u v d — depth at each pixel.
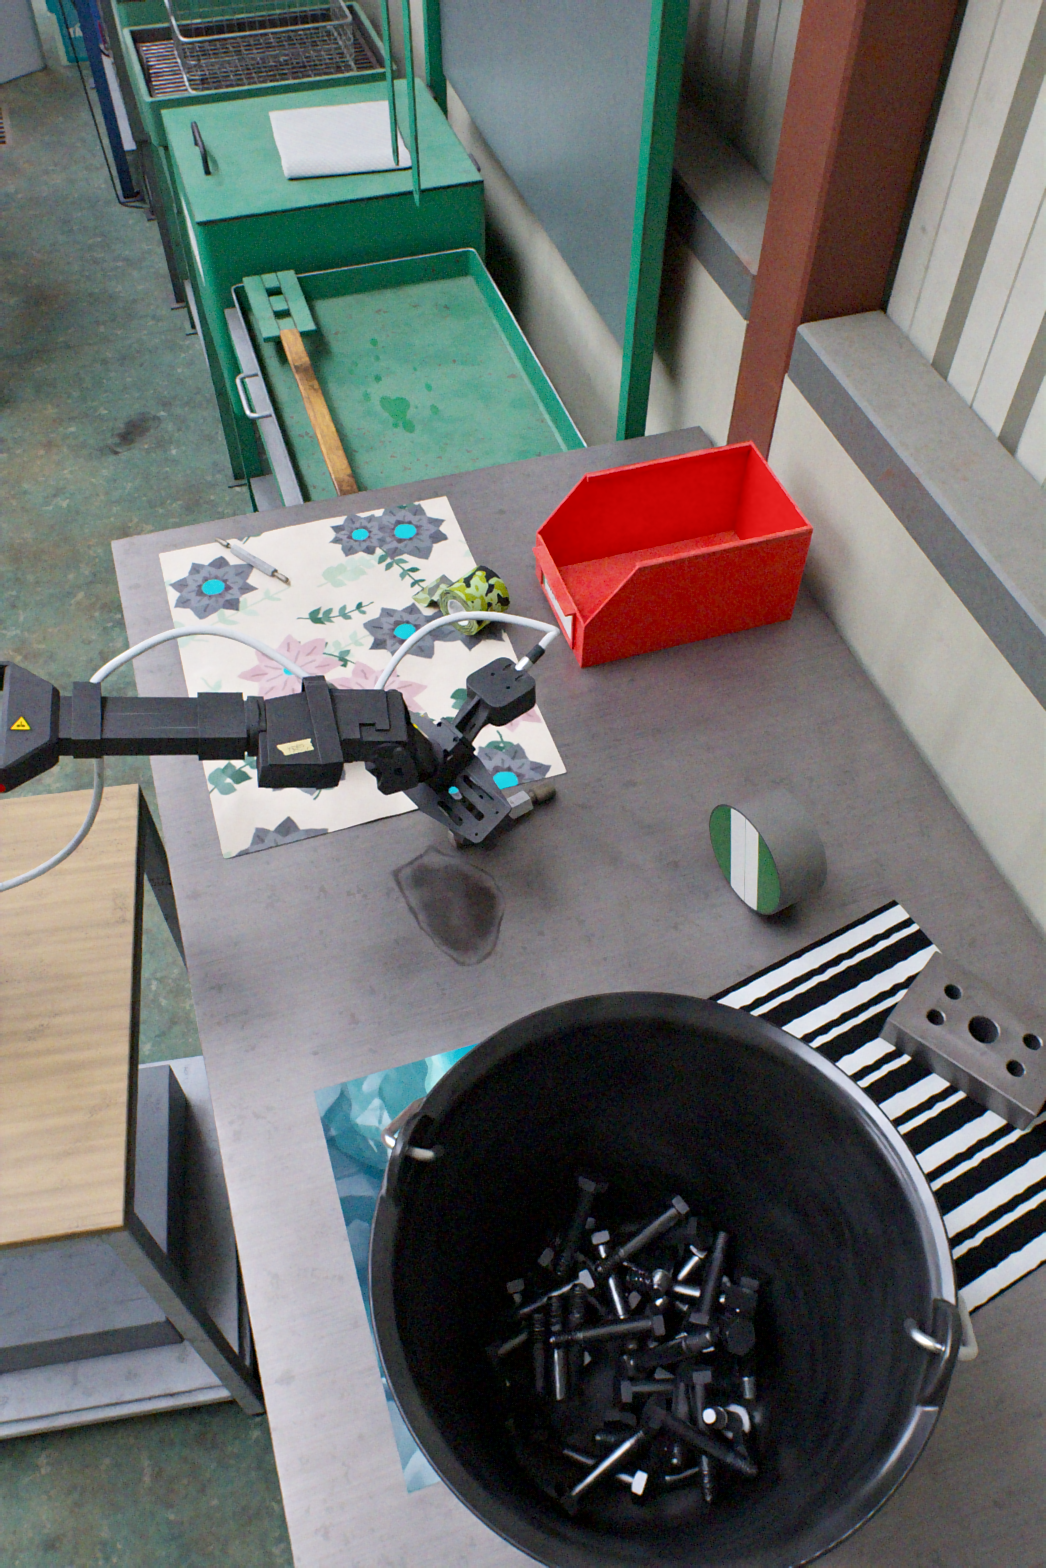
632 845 1.136
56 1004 1.127
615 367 1.792
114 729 0.878
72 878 1.211
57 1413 1.479
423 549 1.379
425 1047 1.010
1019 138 1.047
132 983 1.143
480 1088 0.722
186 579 1.345
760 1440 0.824
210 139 1.976
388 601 1.327
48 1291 1.462
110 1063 1.092
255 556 1.353
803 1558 0.568
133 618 1.308
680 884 1.111
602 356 1.834
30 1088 1.077
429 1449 0.595
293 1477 0.819
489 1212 0.814
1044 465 1.096
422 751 0.986
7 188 3.565
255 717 0.901
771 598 1.282
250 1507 1.546
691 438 1.509
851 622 1.297
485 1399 0.839
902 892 1.108
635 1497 0.778
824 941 1.075
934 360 1.219
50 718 0.864
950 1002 1.004
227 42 2.316
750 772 1.190
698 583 1.228
